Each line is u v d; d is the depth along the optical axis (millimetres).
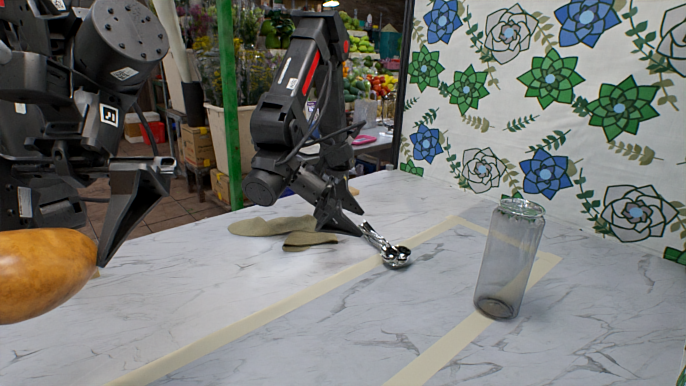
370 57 4223
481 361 432
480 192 948
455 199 926
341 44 670
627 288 582
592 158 735
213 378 395
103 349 425
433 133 1019
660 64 621
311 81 605
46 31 286
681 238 651
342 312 507
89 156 294
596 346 459
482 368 422
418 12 968
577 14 698
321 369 413
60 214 494
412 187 997
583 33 698
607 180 723
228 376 399
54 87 240
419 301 536
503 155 878
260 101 554
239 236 700
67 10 307
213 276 574
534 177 833
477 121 910
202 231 713
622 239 724
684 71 599
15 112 461
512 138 852
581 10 692
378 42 6718
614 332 485
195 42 2407
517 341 465
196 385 386
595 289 577
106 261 275
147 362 411
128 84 310
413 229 757
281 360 423
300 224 735
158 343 439
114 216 274
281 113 537
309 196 600
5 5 339
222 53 1840
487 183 927
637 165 679
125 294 523
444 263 637
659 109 636
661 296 564
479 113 901
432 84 986
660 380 410
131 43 280
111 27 270
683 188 634
